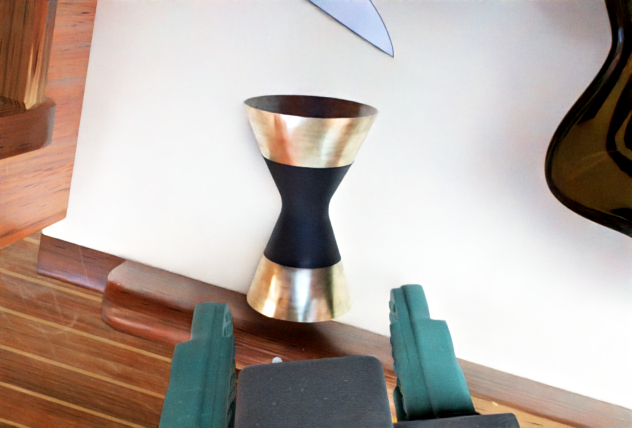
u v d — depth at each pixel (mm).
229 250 399
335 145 334
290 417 166
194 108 390
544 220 373
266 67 381
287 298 351
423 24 366
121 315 371
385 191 382
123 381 1427
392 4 367
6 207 347
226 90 386
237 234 397
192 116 390
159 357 1409
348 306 364
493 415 197
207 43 383
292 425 164
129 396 1431
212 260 402
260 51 380
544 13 357
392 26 368
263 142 342
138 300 372
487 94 367
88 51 389
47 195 382
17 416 1473
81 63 385
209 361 243
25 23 212
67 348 1433
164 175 398
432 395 220
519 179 371
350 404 168
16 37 213
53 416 1461
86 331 1422
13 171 346
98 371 1432
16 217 358
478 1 361
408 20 367
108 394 1437
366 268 390
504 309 383
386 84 373
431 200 379
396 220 384
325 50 375
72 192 407
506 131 369
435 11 364
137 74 391
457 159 374
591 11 354
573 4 355
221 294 395
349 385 173
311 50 376
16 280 1426
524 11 358
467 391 222
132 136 397
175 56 387
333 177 345
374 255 388
